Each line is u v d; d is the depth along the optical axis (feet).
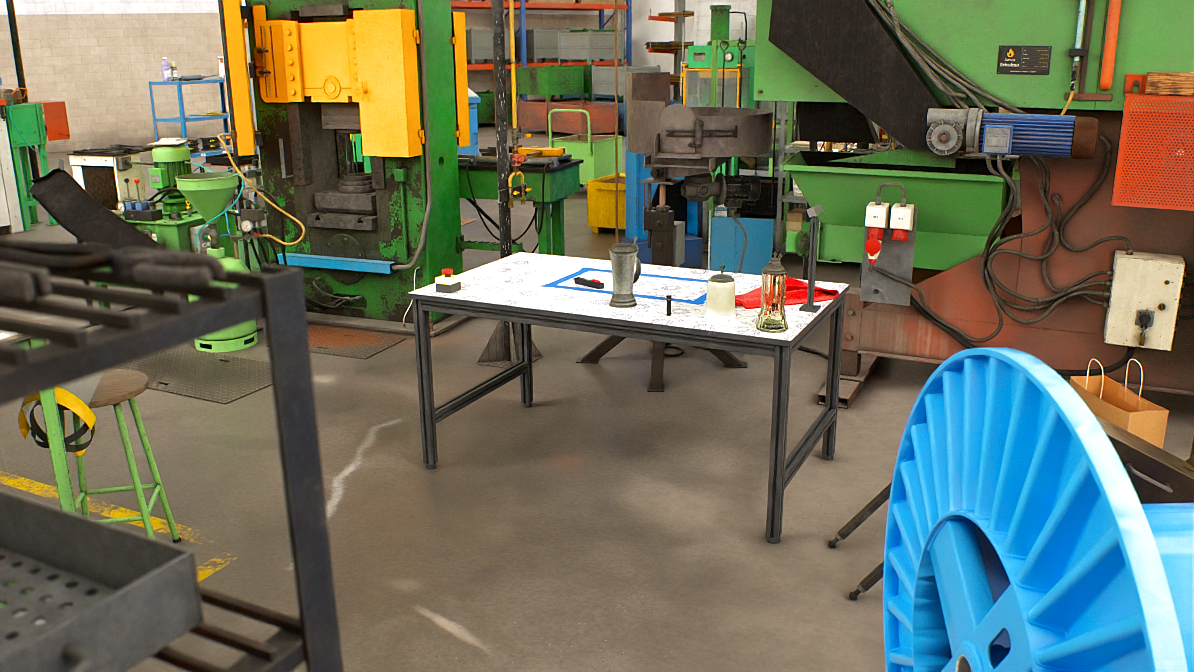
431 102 17.766
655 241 15.862
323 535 2.636
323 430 13.765
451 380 15.792
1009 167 13.971
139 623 2.384
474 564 10.172
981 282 13.929
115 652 2.326
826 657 8.552
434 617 9.221
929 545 5.952
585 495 11.723
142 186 19.777
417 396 15.082
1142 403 11.802
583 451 12.994
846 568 10.017
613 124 56.565
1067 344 13.630
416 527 10.965
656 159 15.496
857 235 14.604
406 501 11.596
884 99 13.160
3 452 13.030
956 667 5.423
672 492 11.780
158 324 2.080
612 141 35.226
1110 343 12.863
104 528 2.657
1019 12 12.518
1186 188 12.419
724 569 10.033
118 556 2.663
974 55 12.899
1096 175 12.893
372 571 10.041
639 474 12.284
